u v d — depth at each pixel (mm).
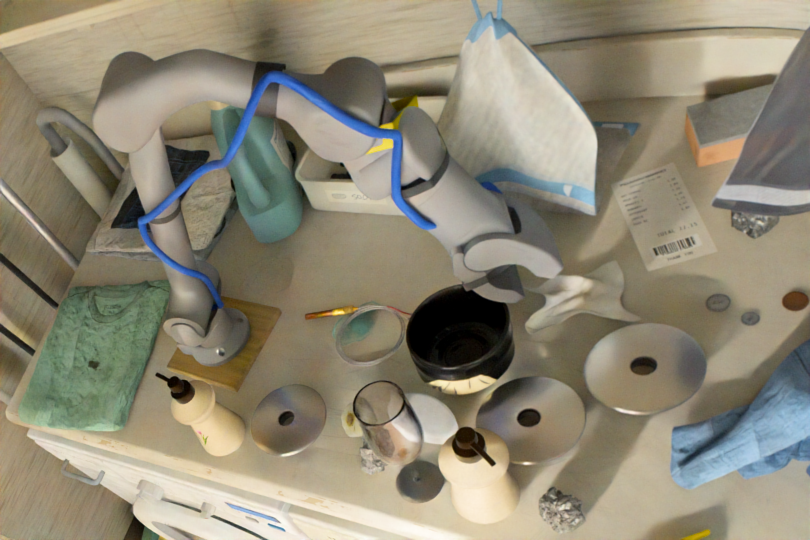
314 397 944
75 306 1320
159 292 1212
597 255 839
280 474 952
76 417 1198
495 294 768
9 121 1443
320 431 920
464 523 797
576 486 750
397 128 634
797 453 648
